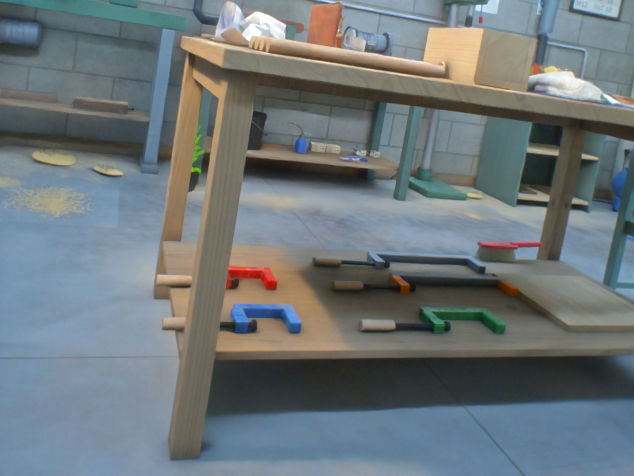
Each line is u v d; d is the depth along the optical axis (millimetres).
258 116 3412
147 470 1098
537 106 1217
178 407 1120
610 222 3925
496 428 1405
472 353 1382
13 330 1496
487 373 1660
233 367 1487
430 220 3238
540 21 4316
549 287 1836
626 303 1802
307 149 3648
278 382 1452
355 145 4088
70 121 3527
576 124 2148
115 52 3543
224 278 1107
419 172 4114
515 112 2087
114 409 1255
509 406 1509
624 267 2926
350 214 3100
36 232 2168
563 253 3003
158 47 3336
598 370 1785
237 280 1504
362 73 1094
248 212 2844
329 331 1355
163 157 3706
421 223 3146
